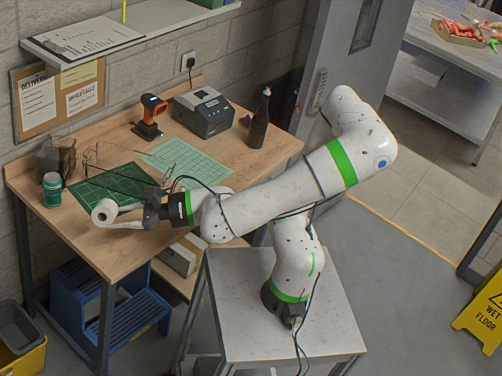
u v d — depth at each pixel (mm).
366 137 1053
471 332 2086
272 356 1308
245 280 1528
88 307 2465
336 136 1172
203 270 1660
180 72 2234
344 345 1310
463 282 2398
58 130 1925
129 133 2072
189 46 2179
